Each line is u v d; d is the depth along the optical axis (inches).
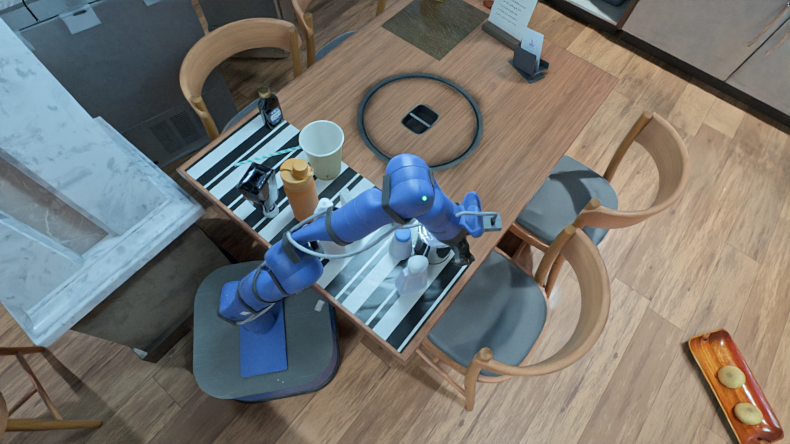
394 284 40.50
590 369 65.66
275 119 47.33
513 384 64.09
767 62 83.35
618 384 64.79
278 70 92.03
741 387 64.93
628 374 65.57
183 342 64.52
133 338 55.67
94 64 56.51
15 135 29.34
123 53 57.89
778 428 61.37
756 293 73.00
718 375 65.24
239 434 59.09
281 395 59.55
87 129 33.49
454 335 49.47
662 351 67.50
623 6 101.41
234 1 78.59
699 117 91.85
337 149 40.45
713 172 84.95
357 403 61.78
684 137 88.92
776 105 87.68
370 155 47.44
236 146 47.07
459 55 55.70
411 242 39.72
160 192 44.31
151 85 64.25
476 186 46.22
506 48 56.81
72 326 44.90
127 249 44.06
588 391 64.11
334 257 27.84
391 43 56.13
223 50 55.33
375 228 27.45
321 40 97.09
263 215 43.24
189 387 61.59
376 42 56.07
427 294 40.20
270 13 81.30
